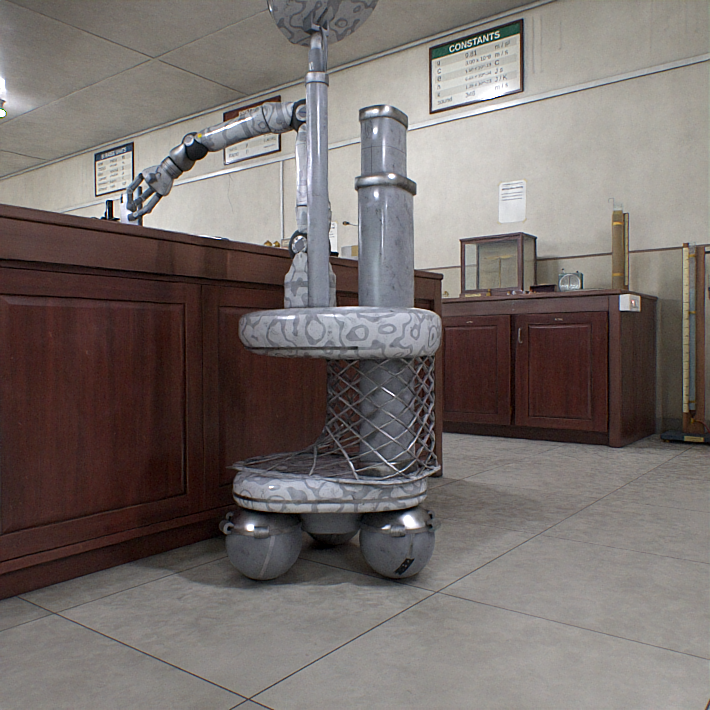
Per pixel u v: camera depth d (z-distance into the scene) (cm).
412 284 169.5
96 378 169.2
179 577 169.9
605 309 380.1
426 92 539.4
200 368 195.3
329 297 175.6
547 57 478.7
